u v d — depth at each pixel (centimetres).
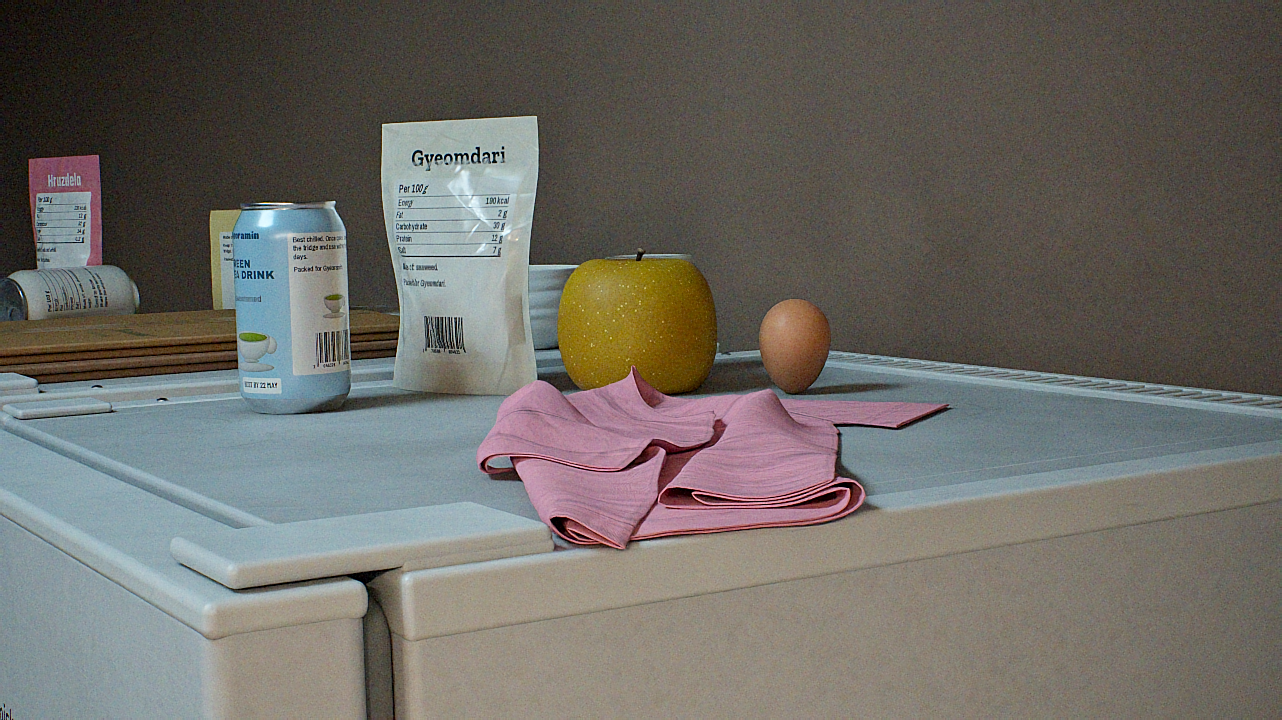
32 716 79.5
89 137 315.7
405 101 206.6
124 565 65.6
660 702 67.2
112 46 300.6
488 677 63.5
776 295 149.5
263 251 107.1
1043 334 124.0
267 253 107.1
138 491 80.7
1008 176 125.7
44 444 102.1
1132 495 78.8
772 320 111.4
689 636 67.7
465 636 62.9
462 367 116.7
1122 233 117.3
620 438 84.0
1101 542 78.2
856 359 129.8
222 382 128.3
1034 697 76.8
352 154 220.2
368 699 62.3
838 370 126.1
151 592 62.8
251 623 58.9
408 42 204.9
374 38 212.5
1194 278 112.5
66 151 328.9
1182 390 107.2
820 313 111.8
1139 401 104.6
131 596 65.2
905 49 133.9
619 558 65.7
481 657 63.3
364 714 61.5
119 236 304.4
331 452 92.2
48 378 130.2
